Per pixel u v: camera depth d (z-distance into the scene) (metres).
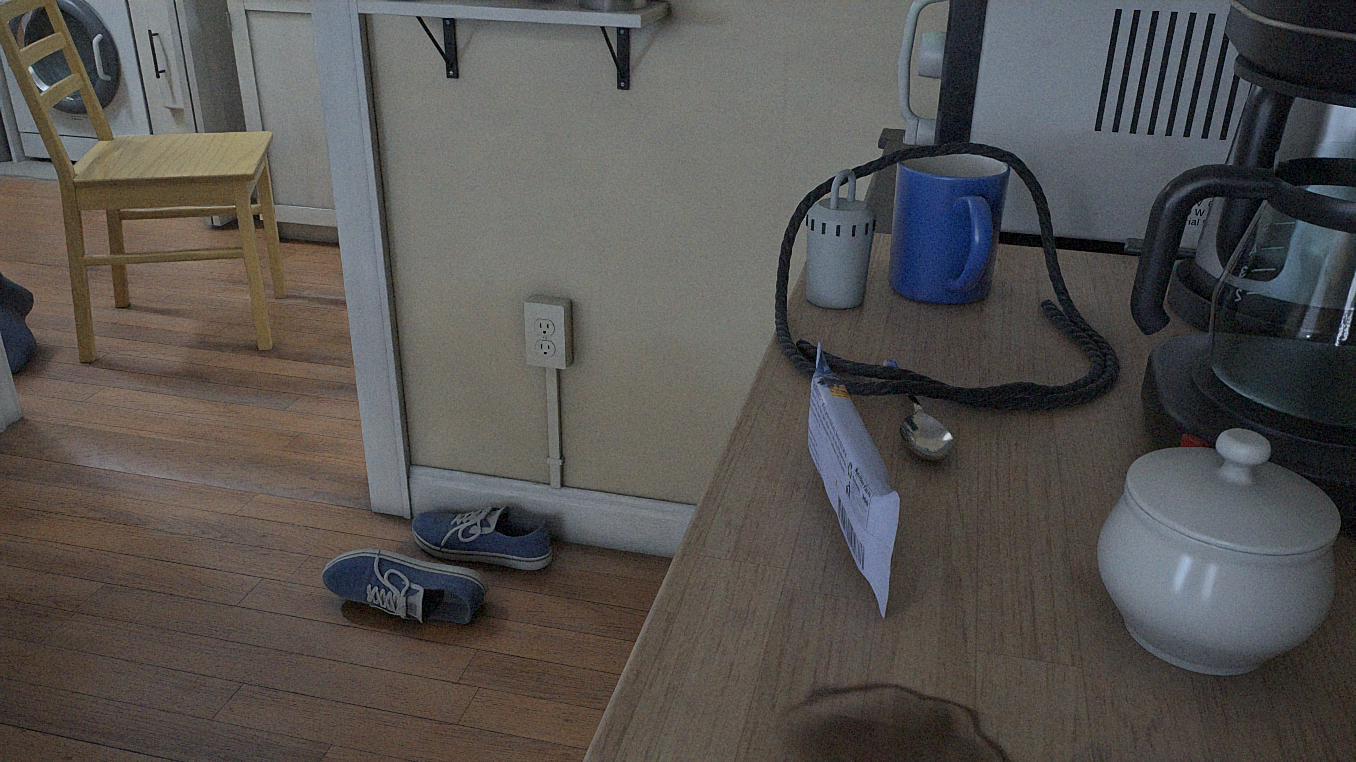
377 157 1.838
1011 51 0.929
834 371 0.704
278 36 3.277
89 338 2.714
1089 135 0.941
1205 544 0.416
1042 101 0.939
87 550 2.014
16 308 2.716
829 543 0.528
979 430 0.635
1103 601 0.491
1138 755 0.407
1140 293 0.596
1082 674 0.447
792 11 1.595
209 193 2.634
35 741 1.586
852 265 0.782
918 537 0.534
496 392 1.987
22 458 2.308
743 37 1.627
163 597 1.893
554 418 1.964
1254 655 0.427
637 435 1.954
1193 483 0.437
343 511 2.147
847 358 0.722
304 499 2.183
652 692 0.433
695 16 1.630
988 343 0.749
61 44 2.737
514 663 1.756
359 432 2.437
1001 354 0.733
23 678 1.705
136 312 3.032
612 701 0.428
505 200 1.826
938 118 0.968
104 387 2.614
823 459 0.550
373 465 2.098
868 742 0.410
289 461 2.307
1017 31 0.921
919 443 0.614
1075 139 0.945
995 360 0.724
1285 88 0.501
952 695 0.434
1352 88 0.474
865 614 0.479
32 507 2.140
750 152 1.695
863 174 0.799
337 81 1.787
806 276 0.808
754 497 0.565
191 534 2.067
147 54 4.100
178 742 1.589
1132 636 0.468
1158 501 0.434
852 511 0.492
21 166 4.356
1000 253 0.919
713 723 0.418
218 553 2.013
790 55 1.621
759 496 0.566
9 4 2.504
